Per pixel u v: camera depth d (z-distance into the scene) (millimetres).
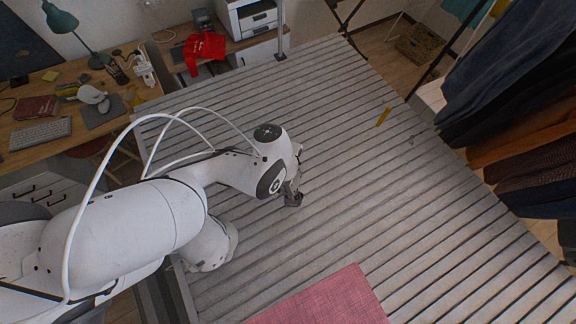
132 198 268
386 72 2471
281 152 516
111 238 234
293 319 763
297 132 1086
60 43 1420
